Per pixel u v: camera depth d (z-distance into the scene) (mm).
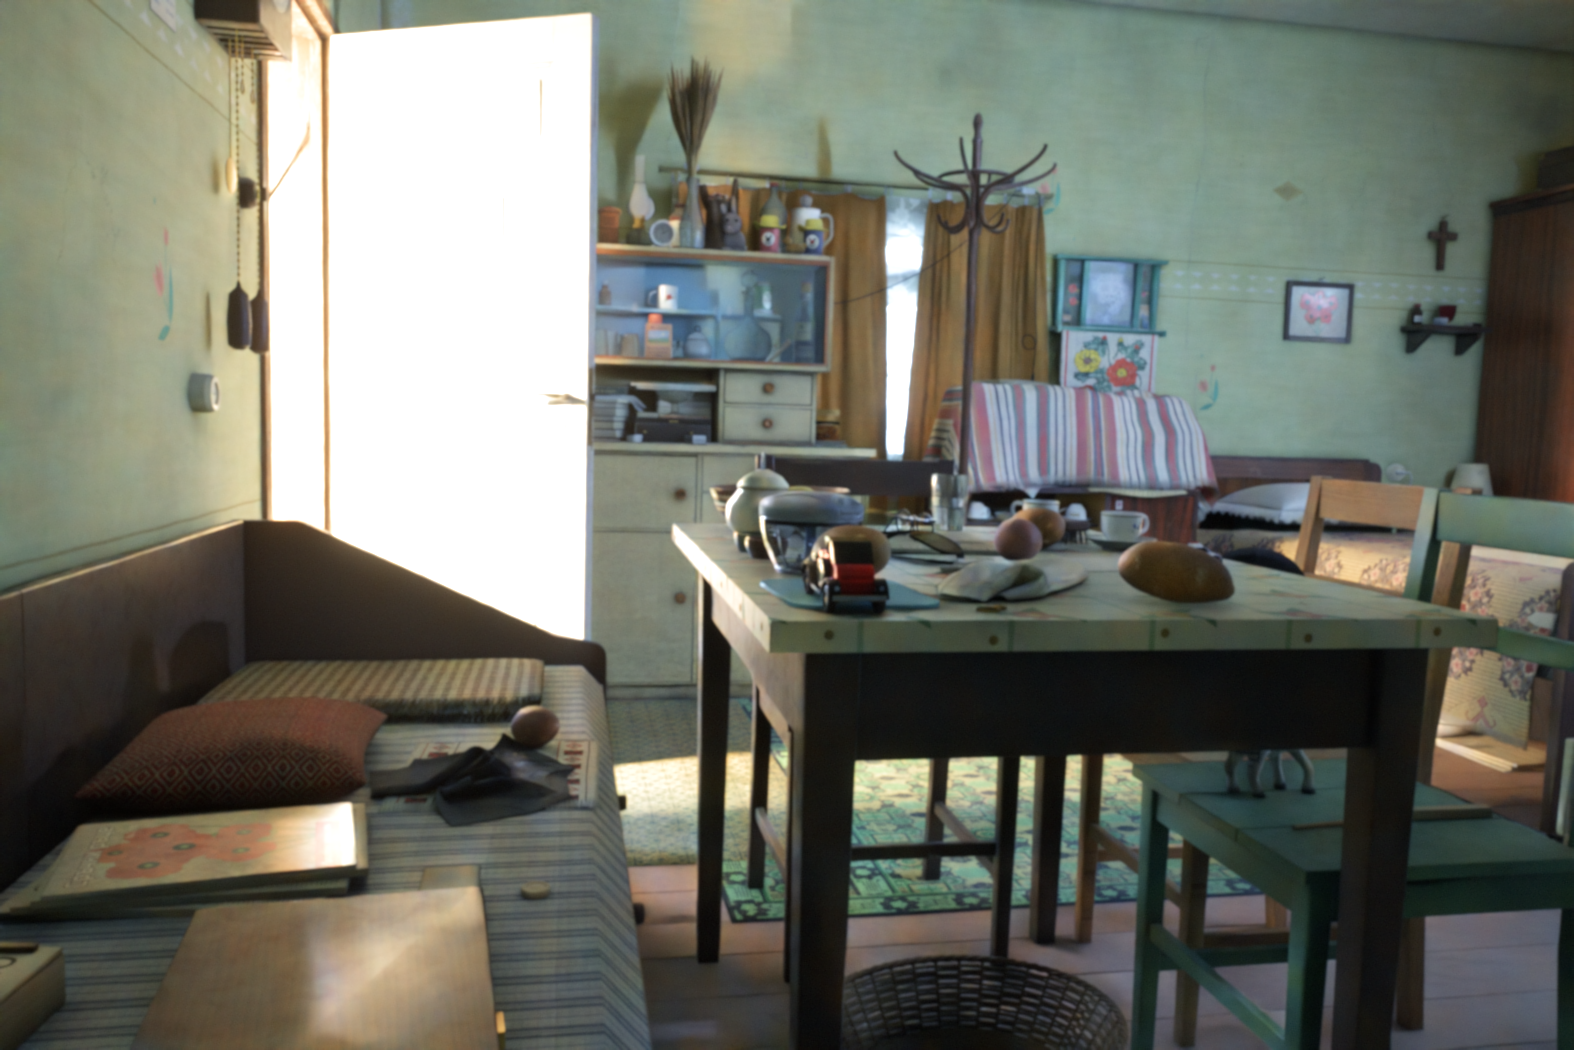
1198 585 1213
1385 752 1248
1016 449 4085
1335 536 4293
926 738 1166
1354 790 1283
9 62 1372
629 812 2798
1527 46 4851
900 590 1253
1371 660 1252
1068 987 1814
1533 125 4918
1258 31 4650
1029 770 3241
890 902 2314
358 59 3182
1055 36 4498
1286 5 4473
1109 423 4154
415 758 1598
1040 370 4544
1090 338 4553
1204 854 1778
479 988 878
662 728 3557
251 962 908
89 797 1343
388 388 3243
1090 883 2155
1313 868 1327
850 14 4345
